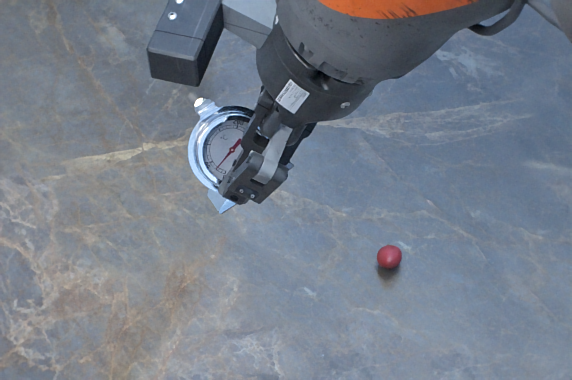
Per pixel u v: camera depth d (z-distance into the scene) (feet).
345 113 2.354
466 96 4.081
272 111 2.393
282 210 3.833
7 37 4.430
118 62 4.306
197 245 3.771
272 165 2.357
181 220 3.837
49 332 3.608
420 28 1.966
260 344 3.528
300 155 3.971
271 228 3.791
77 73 4.286
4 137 4.118
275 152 2.371
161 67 2.201
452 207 3.791
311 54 2.149
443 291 3.597
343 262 3.690
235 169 2.545
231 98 4.155
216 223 3.820
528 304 3.547
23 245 3.821
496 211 3.769
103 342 3.572
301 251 3.727
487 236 3.711
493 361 3.437
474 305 3.559
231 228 3.803
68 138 4.094
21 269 3.762
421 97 4.094
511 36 4.244
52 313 3.650
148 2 4.493
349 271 3.667
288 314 3.586
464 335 3.497
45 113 4.175
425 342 3.492
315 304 3.601
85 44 4.376
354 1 1.941
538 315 3.521
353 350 3.493
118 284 3.699
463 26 1.989
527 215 3.750
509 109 4.031
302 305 3.603
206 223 3.822
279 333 3.547
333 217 3.801
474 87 4.105
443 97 4.086
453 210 3.784
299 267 3.690
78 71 4.292
